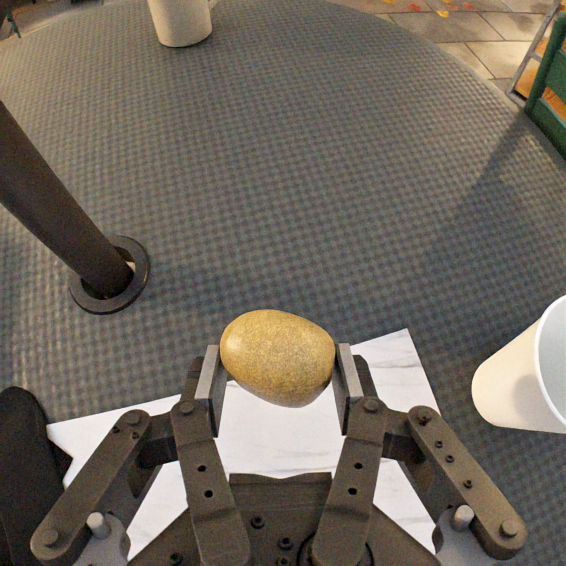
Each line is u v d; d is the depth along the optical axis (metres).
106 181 0.366
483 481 0.098
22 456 0.248
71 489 0.092
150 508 0.244
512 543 0.079
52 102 0.422
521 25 1.806
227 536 0.078
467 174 0.378
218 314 0.310
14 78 0.449
